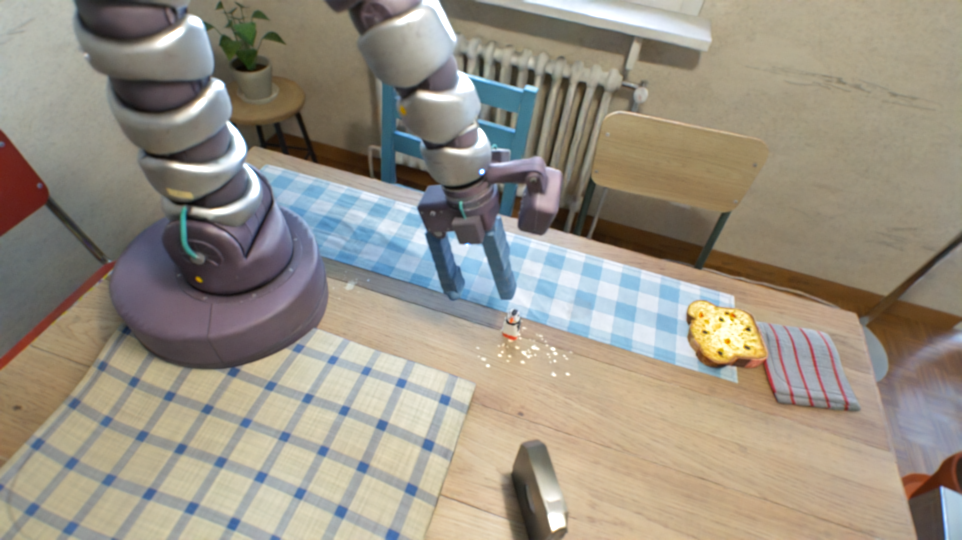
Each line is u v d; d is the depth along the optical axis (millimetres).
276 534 590
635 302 890
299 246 764
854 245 1804
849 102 1471
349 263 890
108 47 449
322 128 2180
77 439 641
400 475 642
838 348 863
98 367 698
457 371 766
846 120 1509
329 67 1939
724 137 1143
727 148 1157
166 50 464
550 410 737
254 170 692
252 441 658
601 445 710
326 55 1904
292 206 975
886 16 1298
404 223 971
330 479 636
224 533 586
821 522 664
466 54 1728
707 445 723
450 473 663
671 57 1531
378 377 722
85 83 1379
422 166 2002
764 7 1365
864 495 694
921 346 1857
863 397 801
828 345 847
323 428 669
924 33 1299
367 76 1916
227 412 677
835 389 798
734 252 1988
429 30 453
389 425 675
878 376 1724
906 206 1643
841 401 785
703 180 1215
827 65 1419
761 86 1513
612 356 810
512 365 782
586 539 625
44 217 1376
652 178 1240
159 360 699
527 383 763
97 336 751
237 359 698
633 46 1430
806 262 1919
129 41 453
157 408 672
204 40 501
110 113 1475
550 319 848
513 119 1719
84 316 771
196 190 570
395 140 1401
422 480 640
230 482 624
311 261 748
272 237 691
